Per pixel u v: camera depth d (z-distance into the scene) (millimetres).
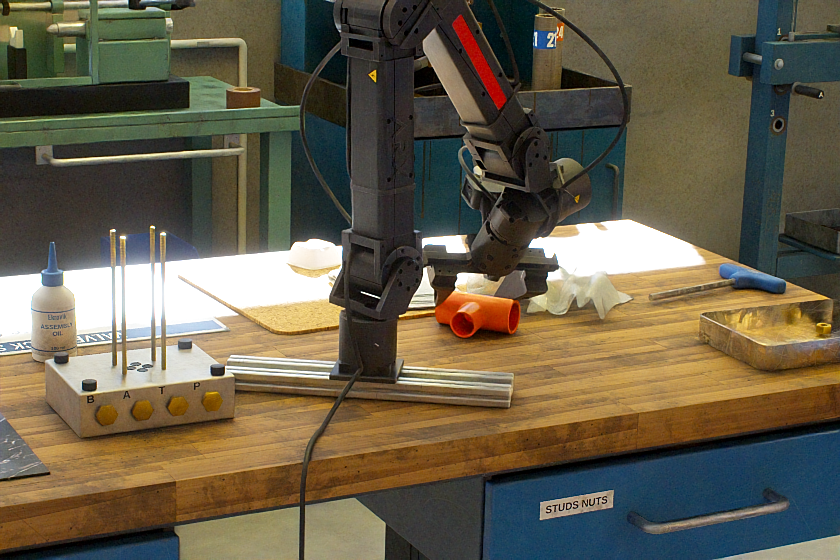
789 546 3761
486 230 2061
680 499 1992
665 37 4755
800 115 5019
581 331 2178
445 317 2170
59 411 1832
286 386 1921
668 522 1940
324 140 4025
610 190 4089
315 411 1872
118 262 3795
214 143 4256
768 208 4574
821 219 4852
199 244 4182
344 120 3910
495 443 1826
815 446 2063
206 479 1689
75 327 2007
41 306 1980
